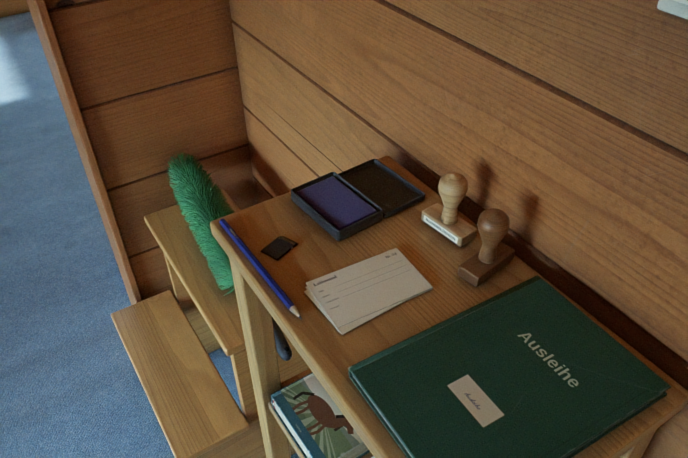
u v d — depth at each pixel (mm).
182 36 1099
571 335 536
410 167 786
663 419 492
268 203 710
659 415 489
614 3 460
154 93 1128
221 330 983
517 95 580
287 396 833
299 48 936
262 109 1160
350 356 538
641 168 491
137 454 1278
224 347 958
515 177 623
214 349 1479
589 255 574
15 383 1421
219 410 1113
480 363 514
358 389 510
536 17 527
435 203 704
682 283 497
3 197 1977
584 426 467
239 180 1341
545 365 512
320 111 951
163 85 1129
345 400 504
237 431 1083
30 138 2254
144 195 1232
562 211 583
